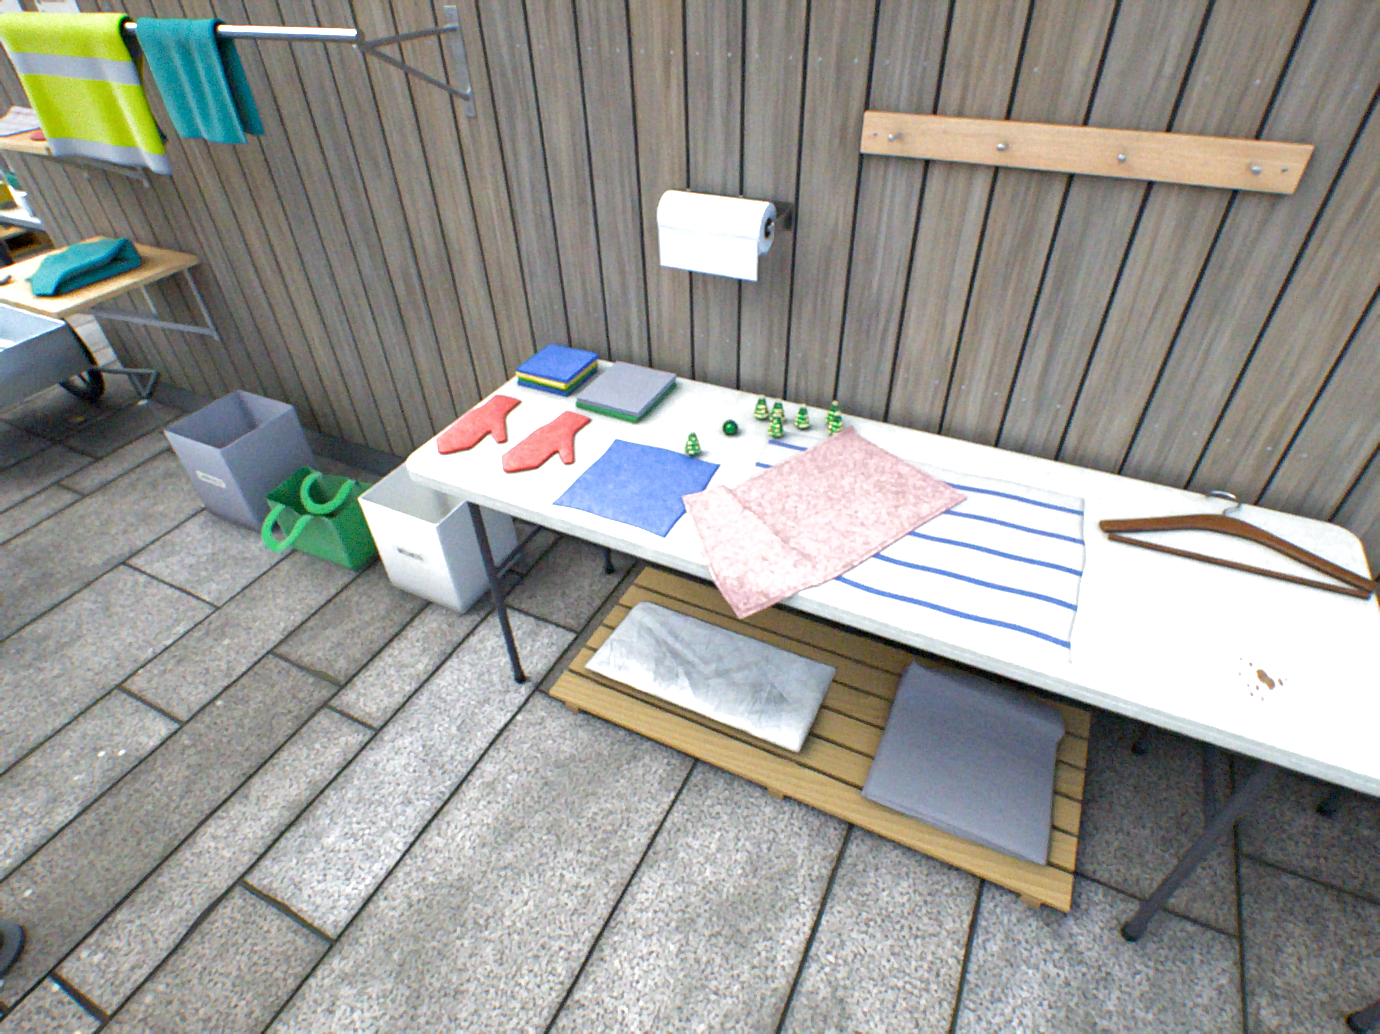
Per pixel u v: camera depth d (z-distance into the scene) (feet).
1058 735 5.837
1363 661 3.803
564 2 4.998
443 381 7.855
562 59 5.236
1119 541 4.557
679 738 6.203
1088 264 4.504
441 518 8.344
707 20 4.667
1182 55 3.758
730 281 5.661
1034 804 5.592
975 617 4.112
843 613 4.243
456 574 7.280
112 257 8.076
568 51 5.183
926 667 6.177
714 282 5.728
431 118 6.013
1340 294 4.031
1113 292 4.547
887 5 4.199
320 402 9.135
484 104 5.722
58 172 8.812
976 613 4.135
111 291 7.813
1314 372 4.297
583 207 5.862
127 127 6.163
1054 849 5.389
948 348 5.202
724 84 4.846
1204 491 4.976
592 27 5.012
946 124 4.372
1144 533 4.606
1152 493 4.905
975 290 4.892
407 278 7.203
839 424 5.431
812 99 4.662
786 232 5.241
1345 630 3.964
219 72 5.362
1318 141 3.713
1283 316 4.208
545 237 6.193
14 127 7.647
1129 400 4.856
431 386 7.993
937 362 5.297
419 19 5.549
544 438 5.568
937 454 5.313
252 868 5.637
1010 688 6.488
